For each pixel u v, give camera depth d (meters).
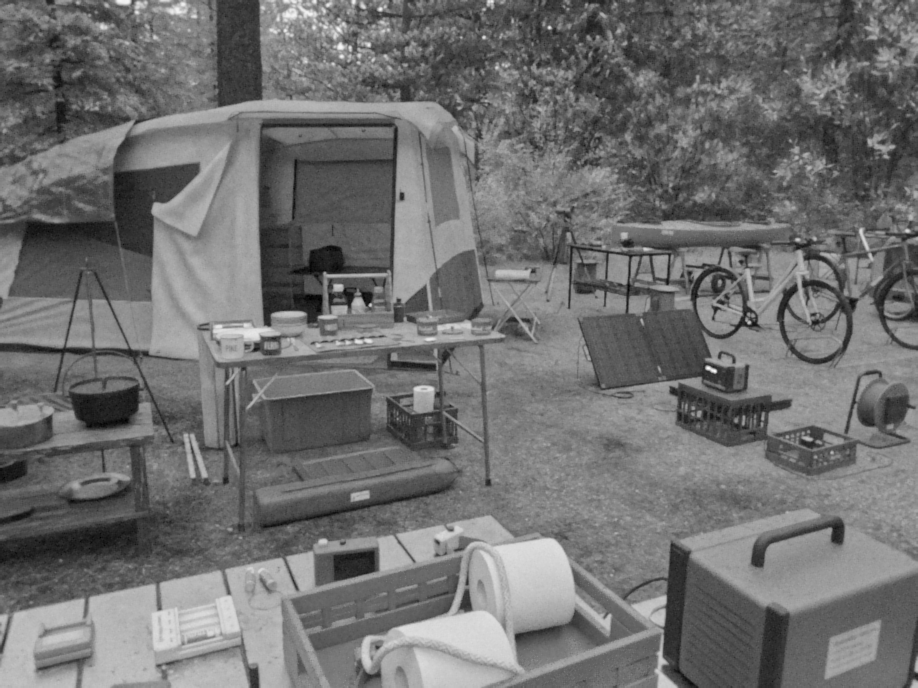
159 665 0.937
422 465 3.106
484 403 3.129
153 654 0.959
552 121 14.787
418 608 1.013
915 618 1.225
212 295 5.424
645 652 0.851
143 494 2.555
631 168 15.204
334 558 1.118
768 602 1.097
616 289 7.294
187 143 5.413
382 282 8.174
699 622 1.230
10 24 9.707
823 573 1.179
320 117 5.246
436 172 6.064
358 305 3.171
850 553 1.245
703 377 3.961
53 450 2.395
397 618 1.000
